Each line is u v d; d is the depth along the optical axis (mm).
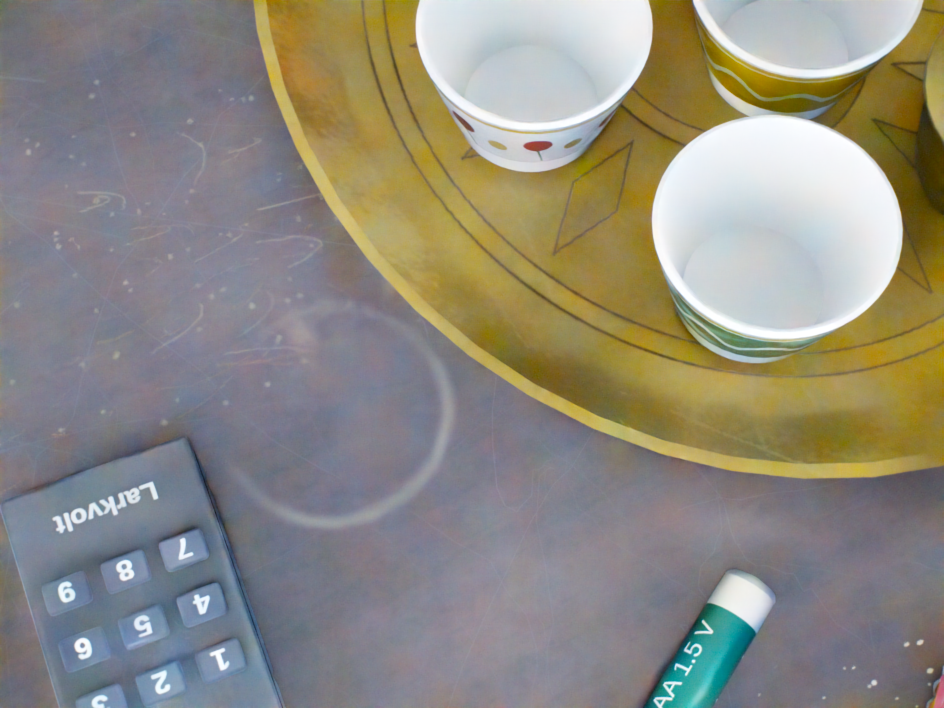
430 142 499
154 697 422
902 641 449
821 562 457
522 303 480
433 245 486
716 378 472
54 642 429
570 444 469
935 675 446
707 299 475
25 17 518
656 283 482
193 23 517
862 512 461
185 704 423
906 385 471
